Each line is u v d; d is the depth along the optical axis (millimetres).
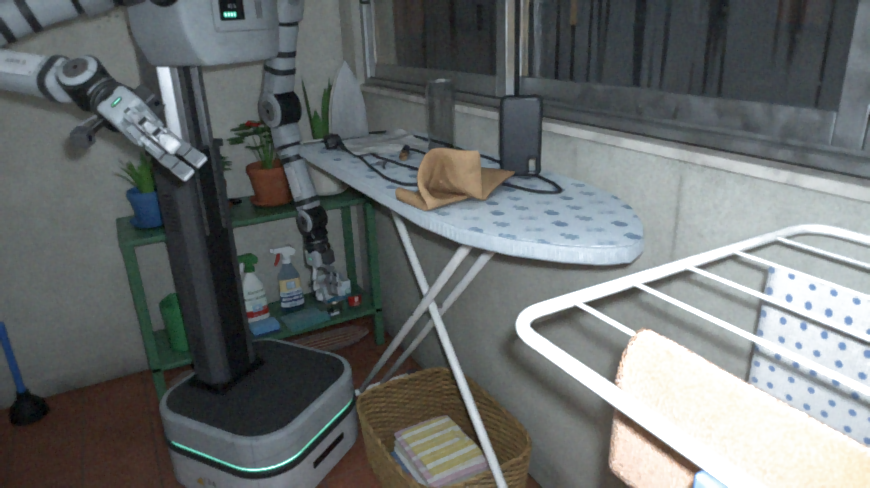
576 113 1235
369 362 2216
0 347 1973
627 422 521
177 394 1615
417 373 1801
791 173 820
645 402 494
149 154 1421
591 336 1291
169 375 2186
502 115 1151
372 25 2056
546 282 1395
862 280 776
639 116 1118
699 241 993
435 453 1574
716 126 1016
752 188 889
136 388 2115
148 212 1860
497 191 1111
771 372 681
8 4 981
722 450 437
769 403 415
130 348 2179
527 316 555
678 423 469
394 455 1670
